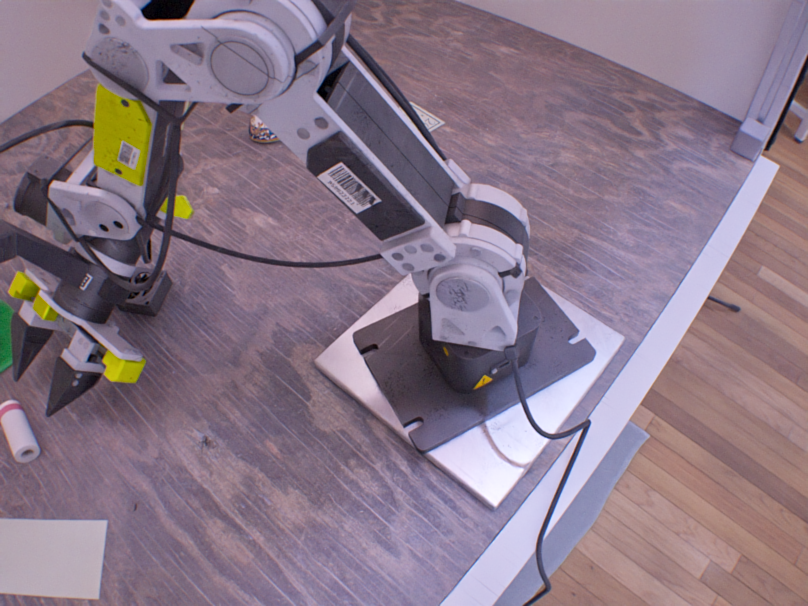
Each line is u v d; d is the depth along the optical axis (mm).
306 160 324
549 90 757
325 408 491
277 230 616
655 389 1401
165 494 447
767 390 1379
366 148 315
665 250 582
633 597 1110
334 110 301
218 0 251
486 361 436
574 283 560
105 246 456
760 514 1191
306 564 413
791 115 2097
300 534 427
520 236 377
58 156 722
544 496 441
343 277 574
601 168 660
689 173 653
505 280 375
